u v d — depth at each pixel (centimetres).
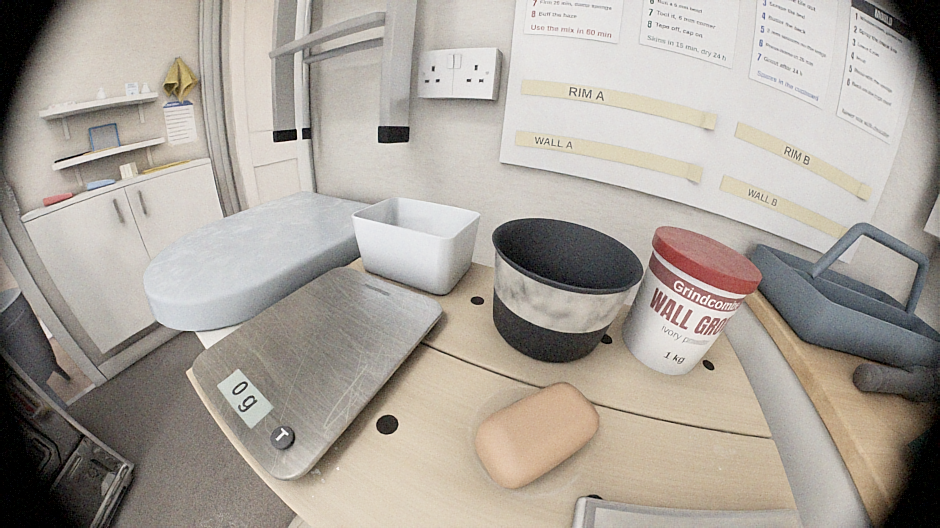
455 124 45.5
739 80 23.4
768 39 18.4
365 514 11.0
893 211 15.0
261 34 83.1
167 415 56.1
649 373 22.5
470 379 21.7
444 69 38.5
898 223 14.7
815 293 16.5
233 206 111.6
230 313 23.9
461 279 35.9
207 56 71.5
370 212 34.9
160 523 26.4
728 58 22.7
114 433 38.4
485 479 14.1
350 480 12.8
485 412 18.9
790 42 16.7
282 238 36.4
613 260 27.1
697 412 17.8
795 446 12.2
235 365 16.6
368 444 15.3
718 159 29.5
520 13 31.9
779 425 15.4
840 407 9.2
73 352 38.4
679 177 33.4
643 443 16.0
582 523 10.6
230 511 40.3
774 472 10.7
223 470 50.0
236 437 12.8
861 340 12.6
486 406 19.4
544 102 37.2
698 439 15.4
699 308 18.4
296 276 30.8
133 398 53.6
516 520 11.6
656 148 33.3
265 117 105.0
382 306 26.6
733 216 31.4
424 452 15.5
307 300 25.7
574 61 32.7
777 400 17.1
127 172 54.7
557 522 11.4
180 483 39.5
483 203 50.2
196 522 32.7
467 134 45.5
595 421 14.4
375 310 25.9
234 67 77.9
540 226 30.9
